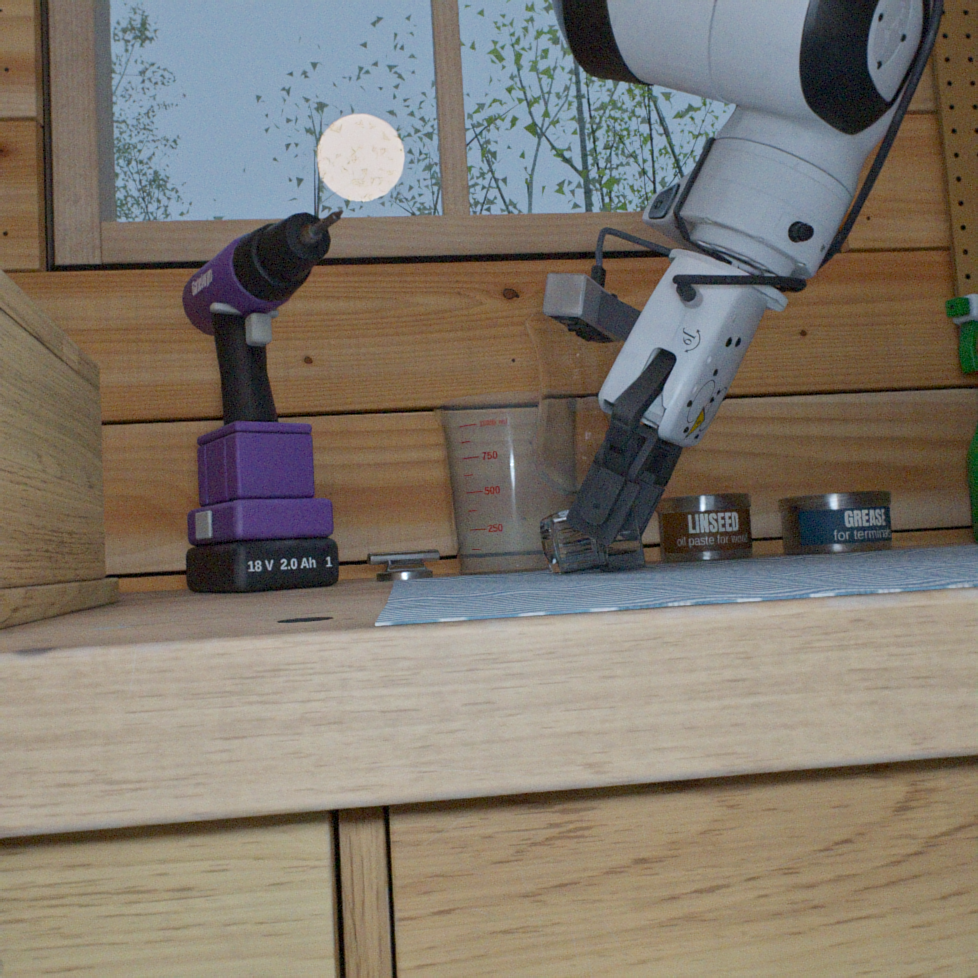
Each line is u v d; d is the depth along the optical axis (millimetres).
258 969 302
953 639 275
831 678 270
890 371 942
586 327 566
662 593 315
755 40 423
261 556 633
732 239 514
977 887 327
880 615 273
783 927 320
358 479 882
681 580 397
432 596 385
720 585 345
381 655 258
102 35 944
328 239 627
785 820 322
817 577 362
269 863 304
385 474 885
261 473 657
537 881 313
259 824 305
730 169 506
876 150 960
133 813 248
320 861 306
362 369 889
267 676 254
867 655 272
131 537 857
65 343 477
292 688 255
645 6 449
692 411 526
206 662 253
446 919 309
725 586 336
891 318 947
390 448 887
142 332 871
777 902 320
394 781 256
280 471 666
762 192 497
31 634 318
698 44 442
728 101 475
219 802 251
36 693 248
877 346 943
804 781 324
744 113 501
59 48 912
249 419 684
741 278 472
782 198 495
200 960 300
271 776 253
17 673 248
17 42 880
